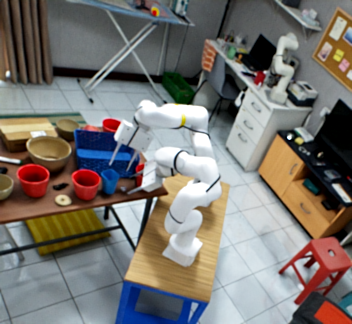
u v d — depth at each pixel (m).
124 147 1.700
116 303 1.948
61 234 1.991
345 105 2.697
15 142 1.399
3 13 2.381
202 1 3.323
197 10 3.365
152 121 1.303
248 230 2.802
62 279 1.909
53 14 2.706
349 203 2.672
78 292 1.899
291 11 2.814
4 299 1.722
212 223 1.772
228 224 2.750
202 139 1.427
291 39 2.627
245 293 2.373
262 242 2.779
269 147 3.211
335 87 2.912
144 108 1.287
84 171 1.403
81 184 1.437
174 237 1.511
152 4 2.916
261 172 3.278
